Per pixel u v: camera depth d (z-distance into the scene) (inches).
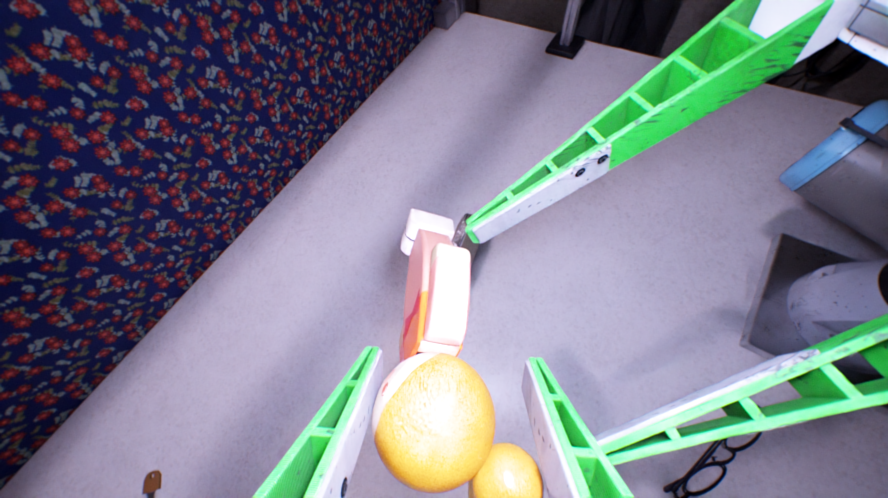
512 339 17.30
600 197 20.21
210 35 15.94
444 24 28.80
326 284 20.03
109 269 16.90
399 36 26.54
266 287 20.47
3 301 14.11
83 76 13.06
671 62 3.92
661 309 17.01
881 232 11.25
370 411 3.42
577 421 2.86
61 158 13.60
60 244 14.82
